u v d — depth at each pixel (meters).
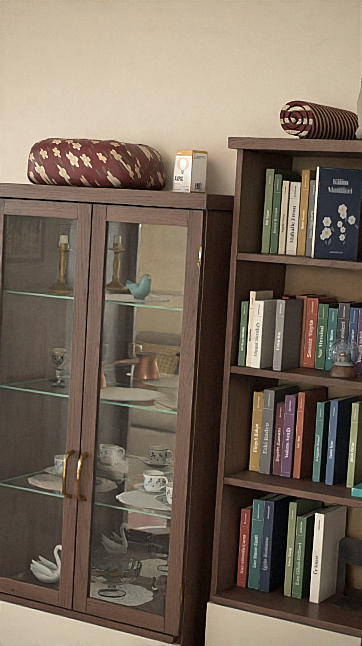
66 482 3.612
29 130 4.103
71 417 3.591
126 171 3.560
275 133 3.668
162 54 3.842
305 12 3.602
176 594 3.448
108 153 3.558
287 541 3.472
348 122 3.413
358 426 3.378
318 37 3.586
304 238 3.416
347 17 3.540
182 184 3.542
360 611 3.385
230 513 3.495
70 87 4.015
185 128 3.815
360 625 3.270
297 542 3.458
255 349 3.391
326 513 3.421
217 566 3.460
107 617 3.565
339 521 3.503
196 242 3.360
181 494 3.424
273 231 3.459
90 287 3.536
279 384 3.676
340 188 3.310
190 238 3.369
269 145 3.280
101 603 3.573
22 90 4.108
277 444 3.496
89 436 3.564
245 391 3.502
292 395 3.484
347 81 3.550
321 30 3.581
